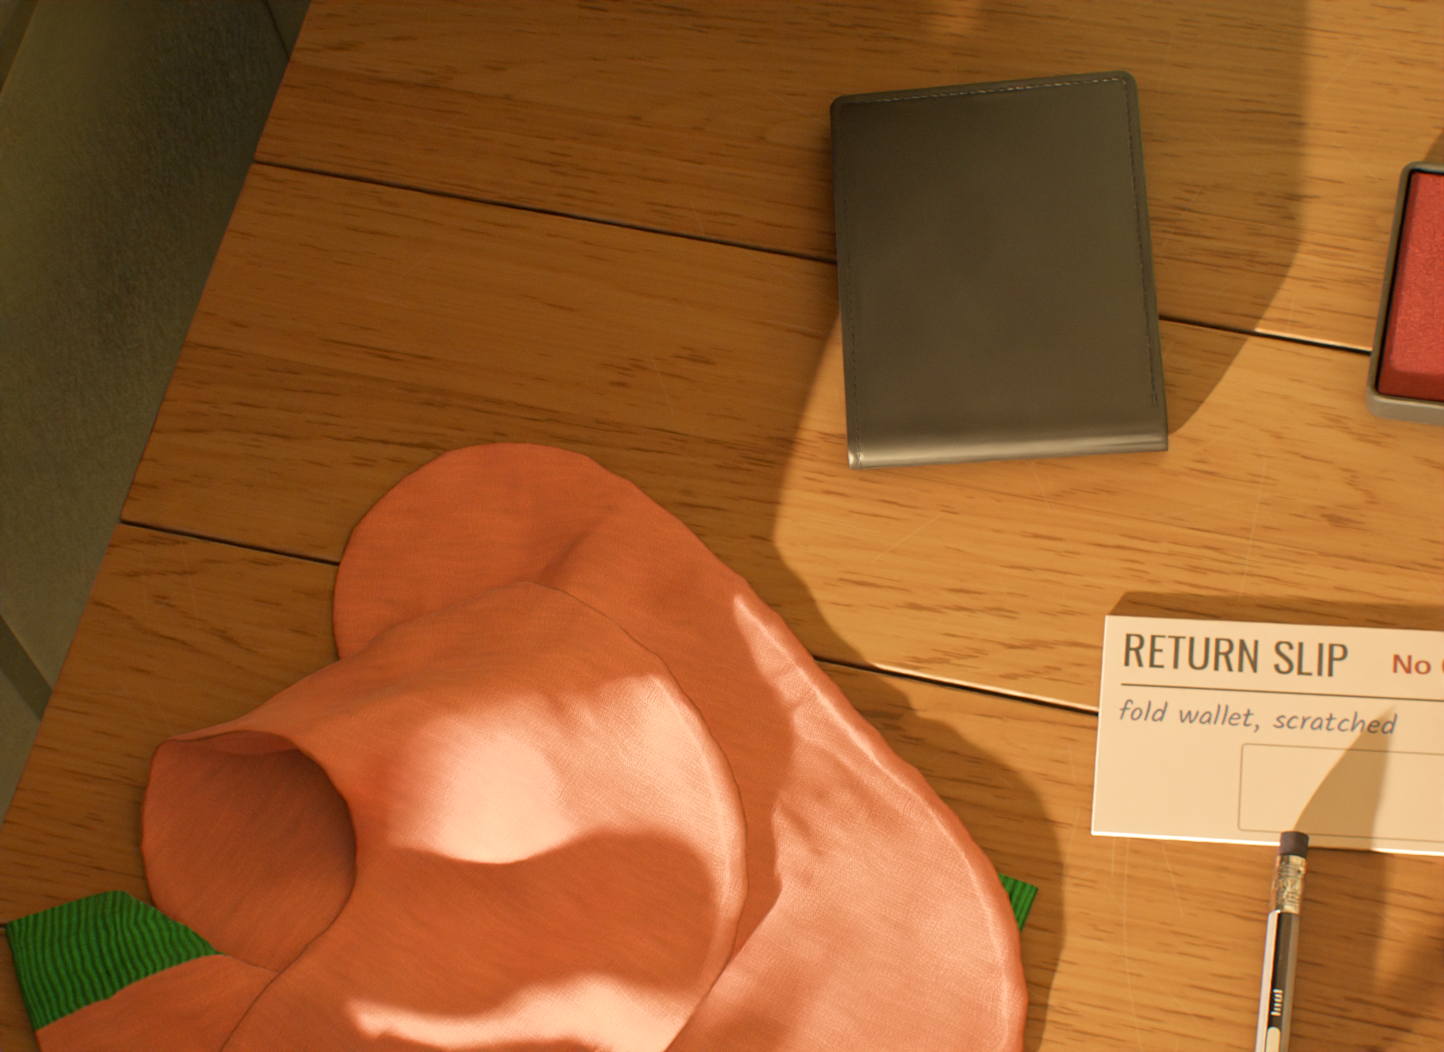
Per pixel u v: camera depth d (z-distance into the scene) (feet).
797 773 3.129
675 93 3.470
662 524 3.253
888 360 3.265
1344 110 3.375
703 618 3.208
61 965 3.112
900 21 3.477
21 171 3.476
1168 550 3.195
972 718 3.145
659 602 3.218
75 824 3.199
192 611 3.280
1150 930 3.041
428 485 3.302
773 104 3.452
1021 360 3.249
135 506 3.336
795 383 3.314
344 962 3.065
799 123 3.439
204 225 3.950
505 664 3.113
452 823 3.108
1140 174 3.316
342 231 3.444
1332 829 3.057
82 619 3.290
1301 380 3.255
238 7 3.930
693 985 3.027
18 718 3.720
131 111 3.702
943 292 3.284
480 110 3.487
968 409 3.237
